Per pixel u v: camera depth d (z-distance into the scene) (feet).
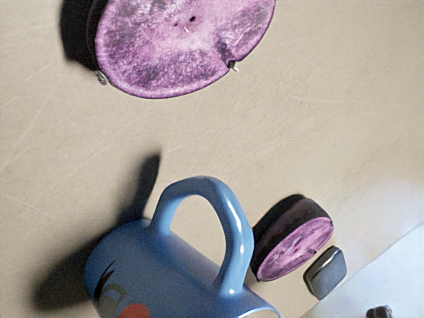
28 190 0.759
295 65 1.035
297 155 1.276
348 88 1.247
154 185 0.957
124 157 0.857
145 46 0.631
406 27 1.262
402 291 2.316
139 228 0.934
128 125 0.819
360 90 1.297
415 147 1.869
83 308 1.041
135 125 0.829
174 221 1.077
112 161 0.843
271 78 1.006
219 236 1.253
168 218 0.907
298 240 1.340
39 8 0.605
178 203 0.893
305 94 1.128
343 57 1.144
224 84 0.920
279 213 1.410
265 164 1.194
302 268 1.821
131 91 0.665
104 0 0.573
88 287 0.914
